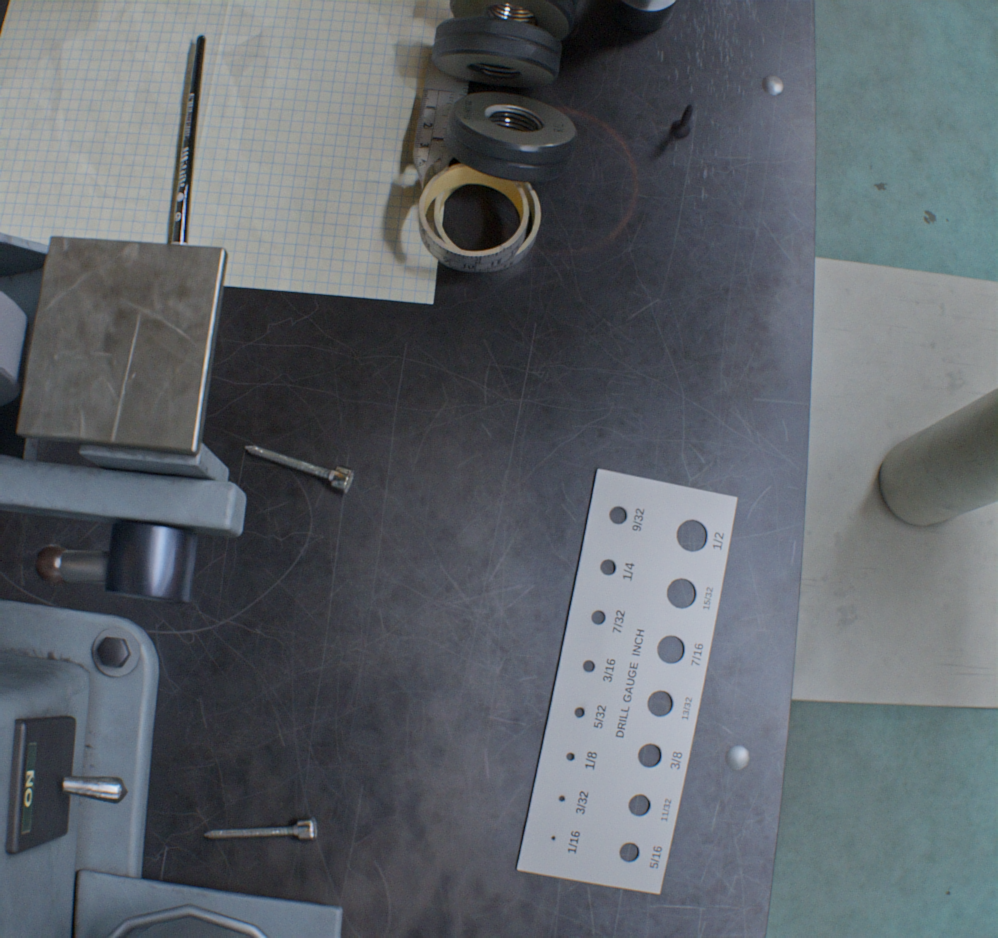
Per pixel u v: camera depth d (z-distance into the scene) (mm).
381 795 482
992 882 1349
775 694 492
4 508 349
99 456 323
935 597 1392
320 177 522
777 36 541
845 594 1391
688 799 484
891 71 1517
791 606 498
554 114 511
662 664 491
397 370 510
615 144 529
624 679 490
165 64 530
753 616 497
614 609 494
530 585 497
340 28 535
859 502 1409
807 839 1355
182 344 321
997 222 1486
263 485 501
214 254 325
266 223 518
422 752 485
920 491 1299
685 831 482
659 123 531
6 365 313
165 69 530
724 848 481
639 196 525
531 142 485
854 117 1503
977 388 1436
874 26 1528
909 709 1382
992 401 1105
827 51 1518
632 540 499
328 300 514
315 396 507
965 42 1530
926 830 1359
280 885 474
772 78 536
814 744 1373
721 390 512
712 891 478
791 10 544
